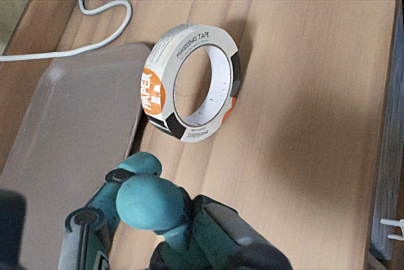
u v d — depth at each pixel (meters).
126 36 0.522
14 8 0.563
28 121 0.536
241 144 0.352
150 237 0.365
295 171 0.313
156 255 0.168
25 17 0.563
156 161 0.204
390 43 0.317
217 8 0.445
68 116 0.513
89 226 0.153
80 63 0.535
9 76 0.548
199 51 0.432
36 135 0.536
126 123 0.444
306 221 0.292
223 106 0.361
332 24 0.351
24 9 0.571
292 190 0.308
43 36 0.590
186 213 0.146
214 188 0.348
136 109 0.418
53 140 0.510
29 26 0.569
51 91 0.559
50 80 0.559
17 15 0.567
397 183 0.942
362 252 0.265
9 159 0.516
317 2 0.370
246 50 0.394
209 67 0.413
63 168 0.474
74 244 0.144
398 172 0.947
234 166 0.346
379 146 0.297
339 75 0.326
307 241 0.286
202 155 0.371
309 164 0.309
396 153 0.858
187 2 0.479
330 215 0.284
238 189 0.335
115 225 0.169
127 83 0.473
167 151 0.397
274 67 0.367
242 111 0.366
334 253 0.273
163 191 0.129
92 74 0.523
